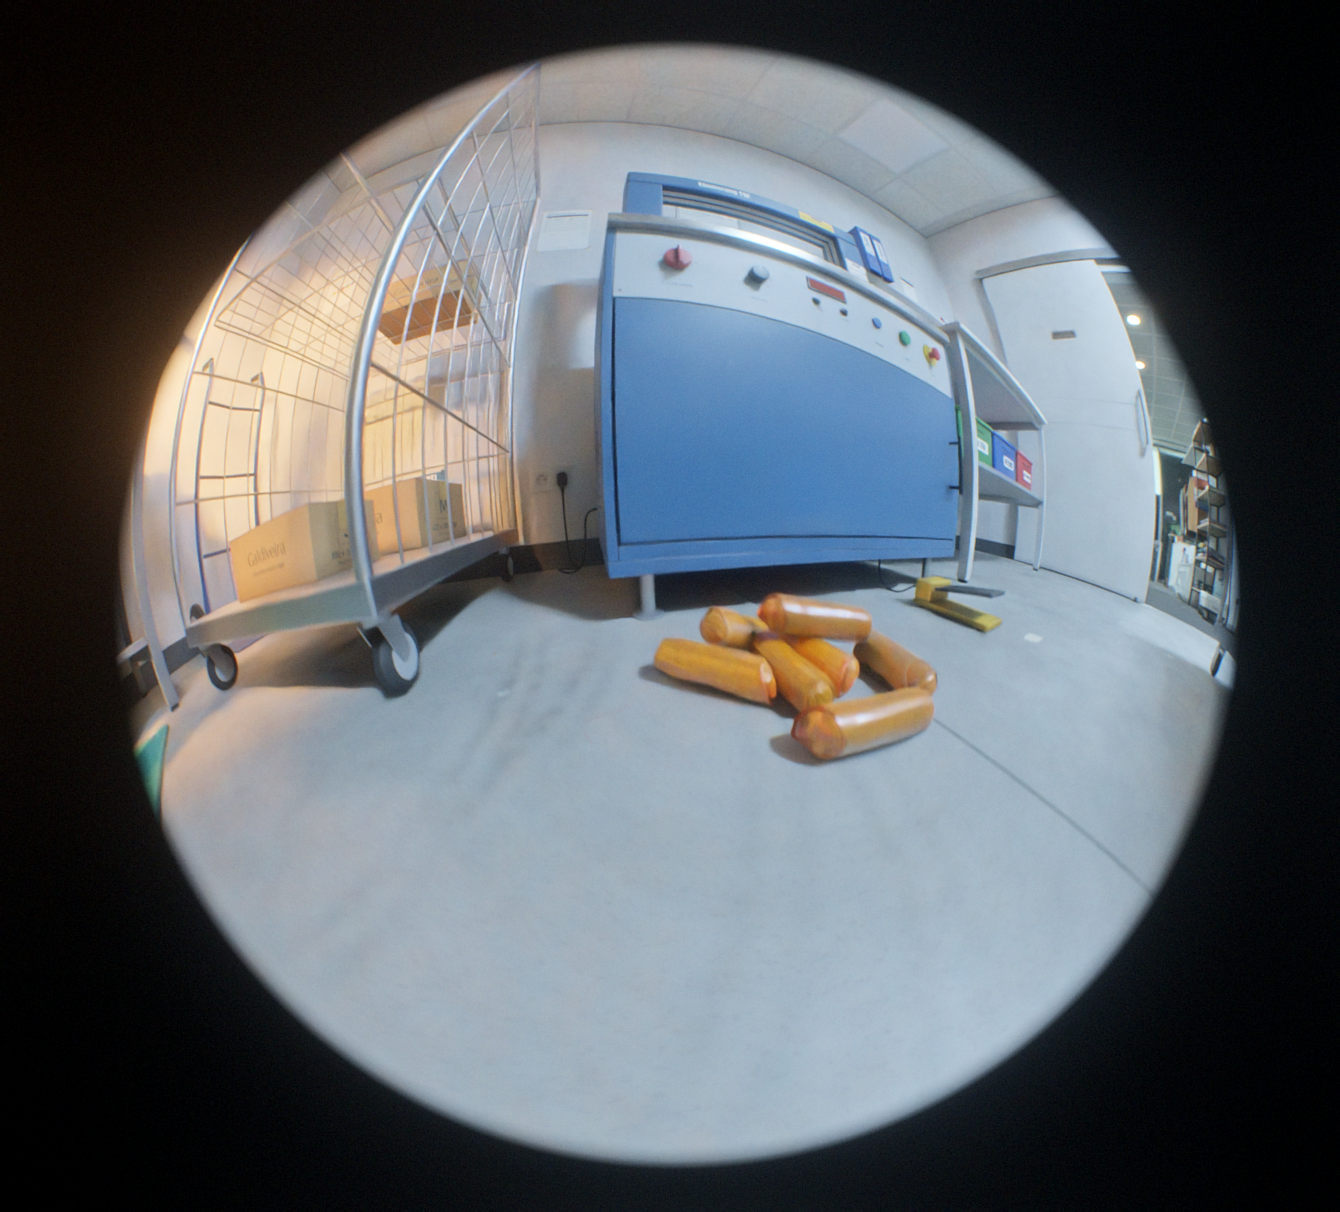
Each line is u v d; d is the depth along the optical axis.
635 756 0.257
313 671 0.334
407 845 0.133
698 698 0.340
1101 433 0.468
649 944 0.105
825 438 0.523
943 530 0.684
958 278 0.899
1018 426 0.956
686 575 0.920
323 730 0.214
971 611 0.494
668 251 0.335
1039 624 0.429
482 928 0.096
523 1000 0.060
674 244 0.341
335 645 0.449
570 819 0.189
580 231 0.671
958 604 0.540
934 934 0.071
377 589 0.248
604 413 0.427
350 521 0.207
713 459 0.486
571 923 0.113
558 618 0.600
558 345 0.855
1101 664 0.222
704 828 0.184
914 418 0.563
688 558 0.528
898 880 0.117
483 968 0.071
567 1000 0.066
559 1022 0.052
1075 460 0.728
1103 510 0.613
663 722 0.302
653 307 0.381
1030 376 0.813
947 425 0.597
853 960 0.077
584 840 0.173
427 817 0.163
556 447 0.976
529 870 0.144
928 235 0.818
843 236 0.538
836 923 0.103
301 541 0.250
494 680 0.373
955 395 0.998
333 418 0.638
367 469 0.773
